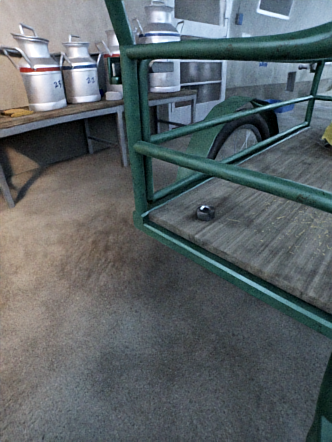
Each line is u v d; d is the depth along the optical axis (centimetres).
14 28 149.8
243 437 51.7
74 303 82.4
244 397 57.8
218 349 68.8
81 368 64.1
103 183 162.2
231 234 42.9
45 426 54.1
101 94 185.0
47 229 118.8
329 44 19.6
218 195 55.2
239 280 37.5
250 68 357.2
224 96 334.6
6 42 148.7
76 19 169.6
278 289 35.1
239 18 290.2
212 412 55.3
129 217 127.0
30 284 89.3
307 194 25.9
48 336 71.9
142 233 115.2
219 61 301.7
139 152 41.6
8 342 69.8
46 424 54.3
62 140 195.7
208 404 56.8
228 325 75.1
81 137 206.8
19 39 126.4
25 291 86.4
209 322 76.0
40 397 58.2
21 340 70.4
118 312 79.4
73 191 152.8
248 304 81.4
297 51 21.0
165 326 75.1
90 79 154.7
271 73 410.5
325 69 619.9
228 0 273.7
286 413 55.0
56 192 151.9
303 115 359.7
